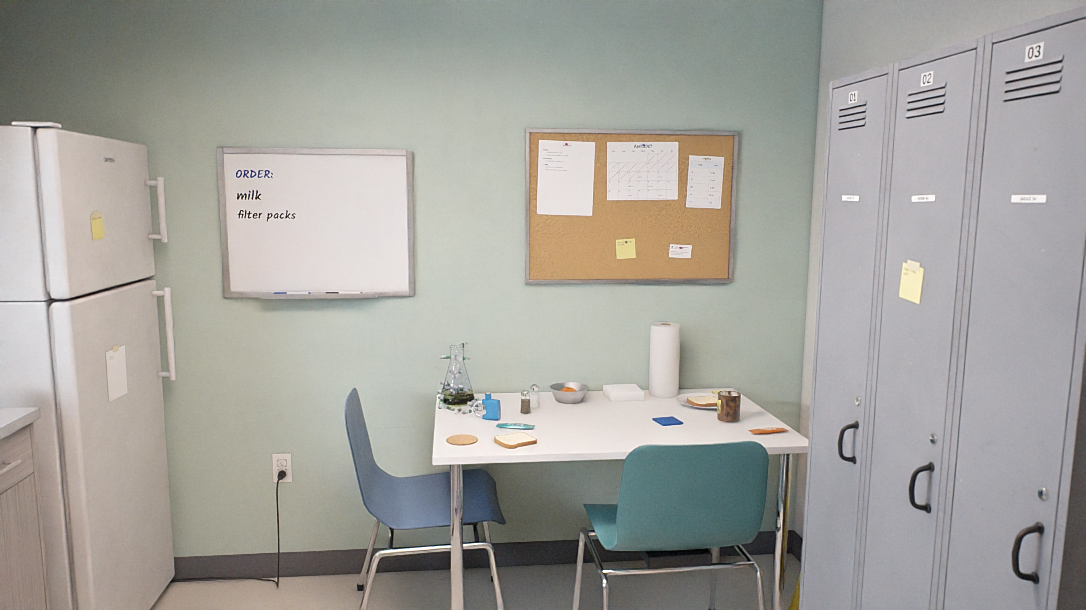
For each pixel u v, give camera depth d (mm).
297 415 2988
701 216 3042
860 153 1866
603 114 2954
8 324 2169
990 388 1423
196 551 3020
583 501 3171
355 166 2868
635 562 3210
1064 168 1246
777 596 2554
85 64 2726
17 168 2114
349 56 2821
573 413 2776
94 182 2343
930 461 1604
